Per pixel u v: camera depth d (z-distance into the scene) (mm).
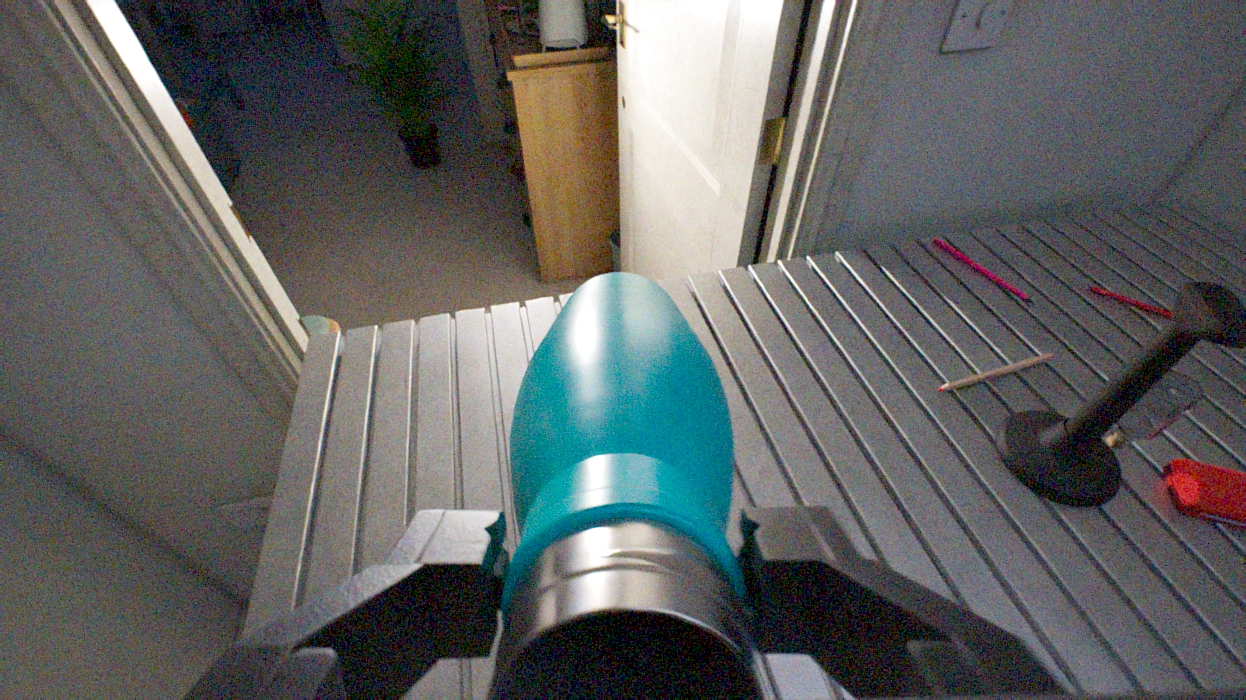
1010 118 835
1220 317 396
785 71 799
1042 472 547
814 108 769
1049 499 545
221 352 754
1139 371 467
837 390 647
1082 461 541
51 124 520
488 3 2146
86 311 680
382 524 535
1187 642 451
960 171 887
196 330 739
